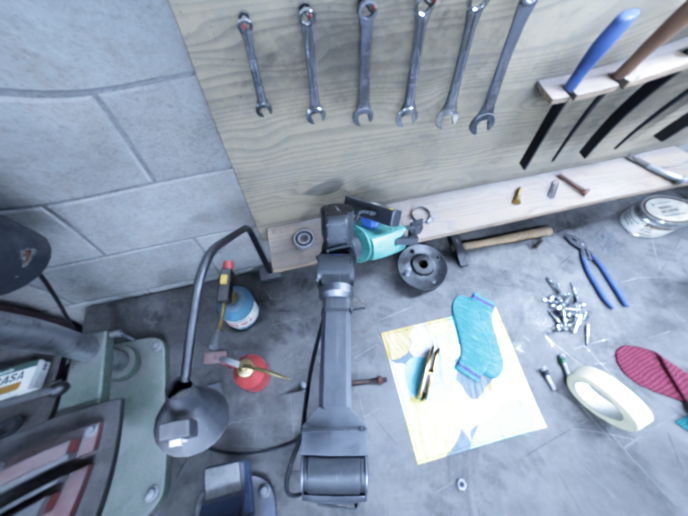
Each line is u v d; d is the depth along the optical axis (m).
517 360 0.882
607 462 0.781
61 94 0.477
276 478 0.769
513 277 0.996
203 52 0.445
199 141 0.594
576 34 0.550
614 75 0.597
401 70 0.537
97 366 0.716
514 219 0.817
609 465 0.780
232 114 0.537
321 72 0.510
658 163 0.885
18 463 0.604
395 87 0.562
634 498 0.763
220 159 0.639
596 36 0.565
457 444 0.793
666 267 1.001
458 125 0.667
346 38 0.474
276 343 0.920
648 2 0.551
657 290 0.968
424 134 0.668
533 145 0.711
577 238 1.037
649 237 1.043
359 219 0.775
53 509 0.595
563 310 0.909
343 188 0.753
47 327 0.612
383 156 0.695
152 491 0.732
